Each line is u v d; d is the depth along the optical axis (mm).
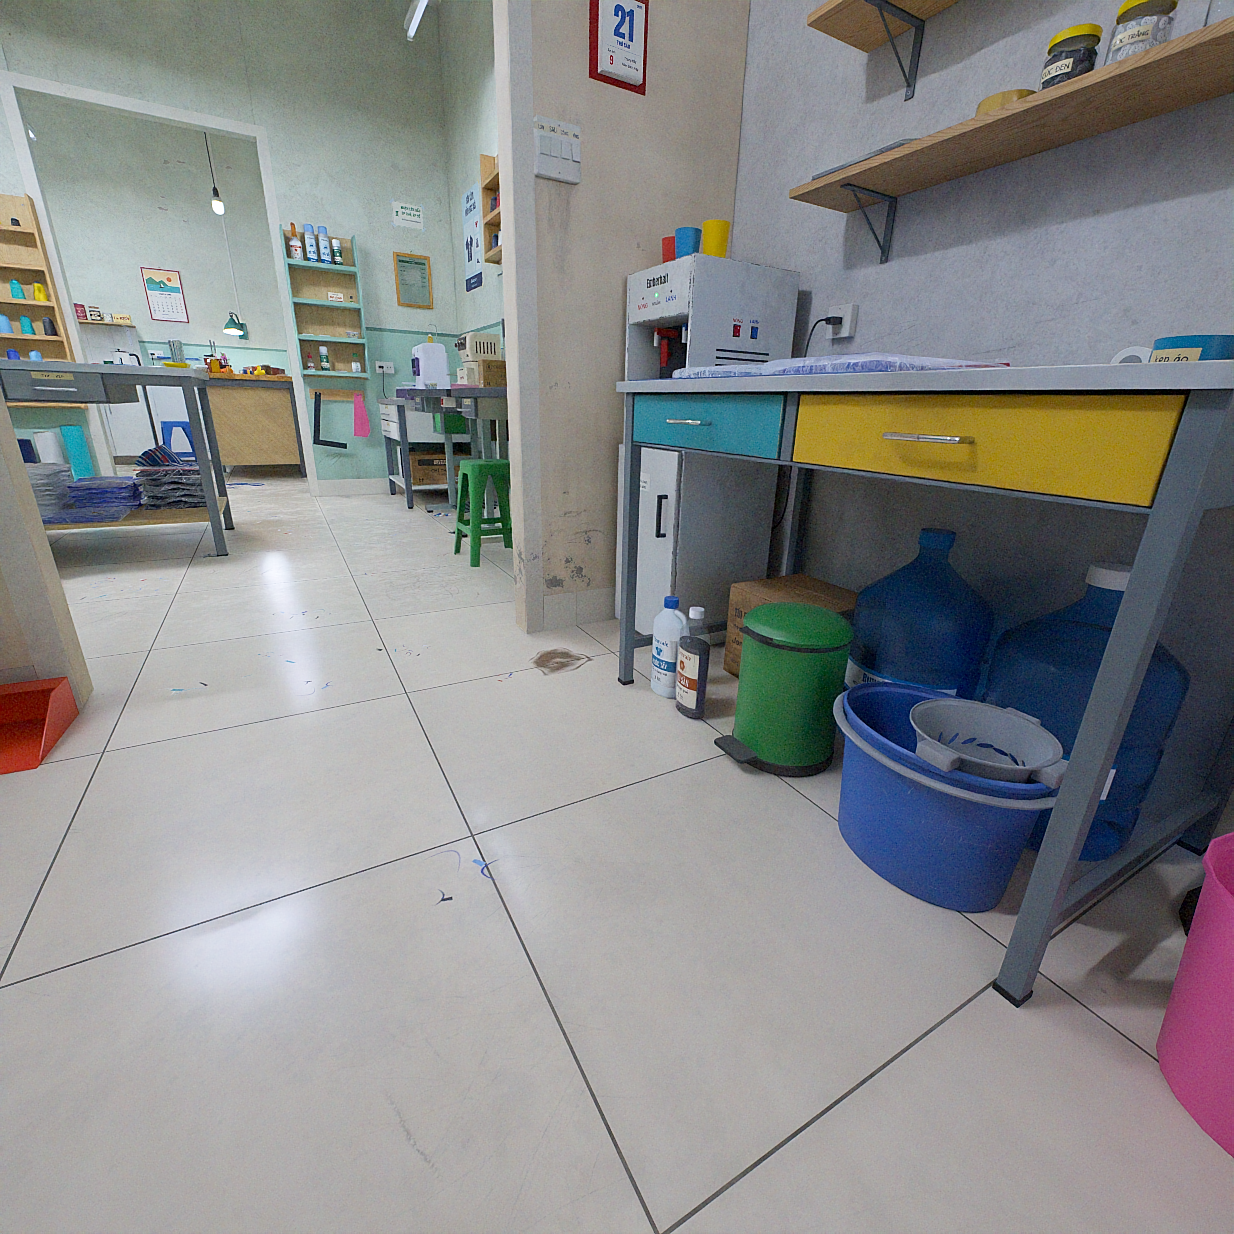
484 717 1403
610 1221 544
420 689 1528
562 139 1504
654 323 1671
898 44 1319
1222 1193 577
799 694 1148
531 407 1698
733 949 821
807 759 1200
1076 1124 630
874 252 1441
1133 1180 585
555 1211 549
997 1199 567
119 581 2312
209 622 1929
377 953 799
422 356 3819
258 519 3535
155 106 3386
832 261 1548
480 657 1730
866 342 1496
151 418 5975
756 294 1532
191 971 766
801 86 1553
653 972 784
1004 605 1295
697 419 1150
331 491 4436
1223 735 1010
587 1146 598
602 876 941
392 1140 598
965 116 1221
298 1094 635
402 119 3966
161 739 1273
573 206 1591
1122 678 604
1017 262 1177
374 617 2019
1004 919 884
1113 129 1017
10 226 3193
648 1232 537
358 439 4422
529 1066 669
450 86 3884
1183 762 1063
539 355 1667
